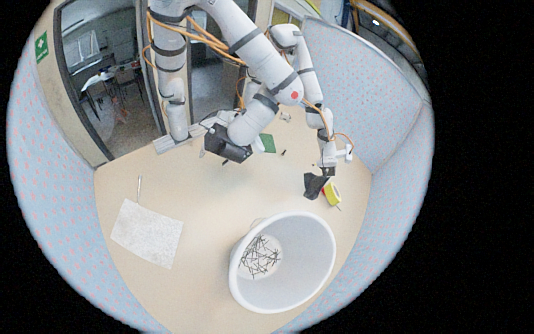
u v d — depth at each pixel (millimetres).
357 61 514
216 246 389
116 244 303
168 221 438
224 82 2693
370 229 229
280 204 523
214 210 499
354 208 439
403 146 250
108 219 373
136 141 1744
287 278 206
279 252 342
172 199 513
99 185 475
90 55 2398
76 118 800
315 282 110
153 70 1114
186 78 1399
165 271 281
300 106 1162
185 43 281
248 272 303
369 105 552
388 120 408
